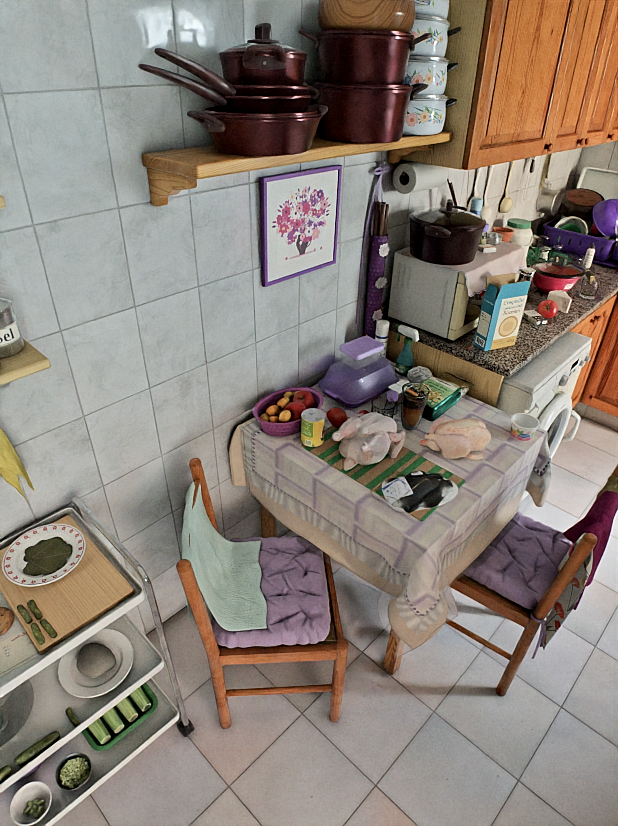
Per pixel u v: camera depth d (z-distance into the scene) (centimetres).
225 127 111.6
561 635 198.3
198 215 137.7
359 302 205.6
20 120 99.0
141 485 163.2
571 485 269.3
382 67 126.7
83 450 142.2
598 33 199.3
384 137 136.3
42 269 114.4
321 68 133.6
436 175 188.1
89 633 113.3
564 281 234.5
